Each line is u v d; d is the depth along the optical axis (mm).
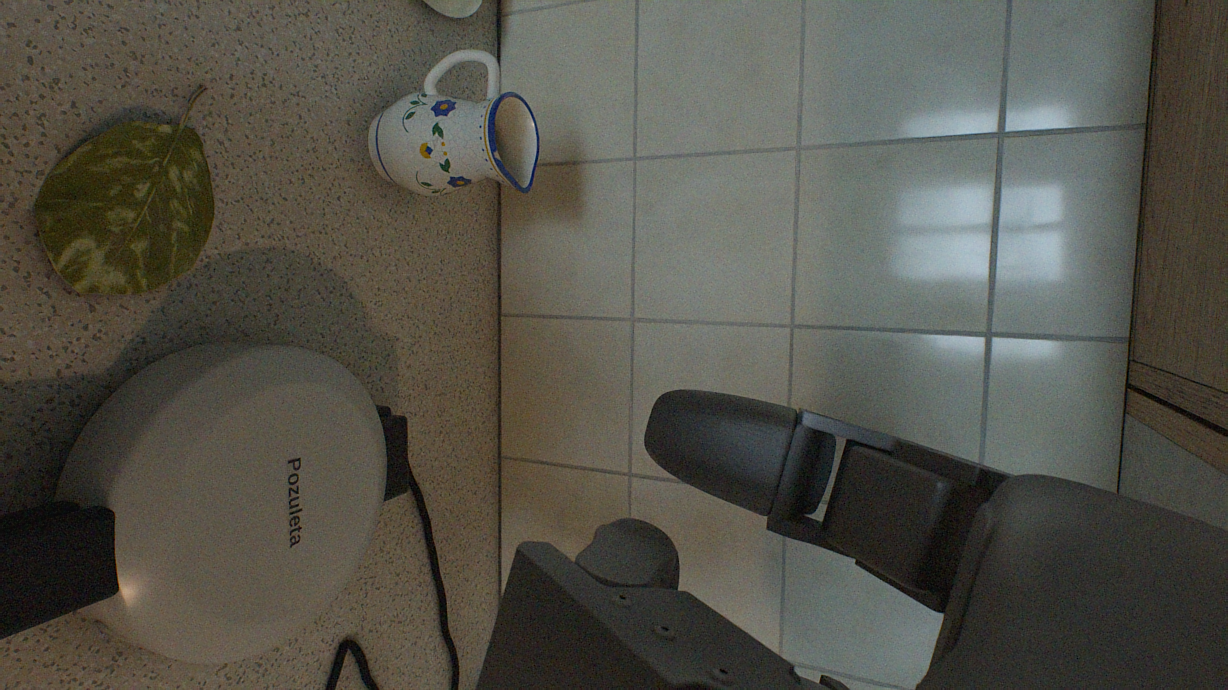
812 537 139
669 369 637
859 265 562
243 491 365
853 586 584
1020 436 523
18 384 332
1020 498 85
